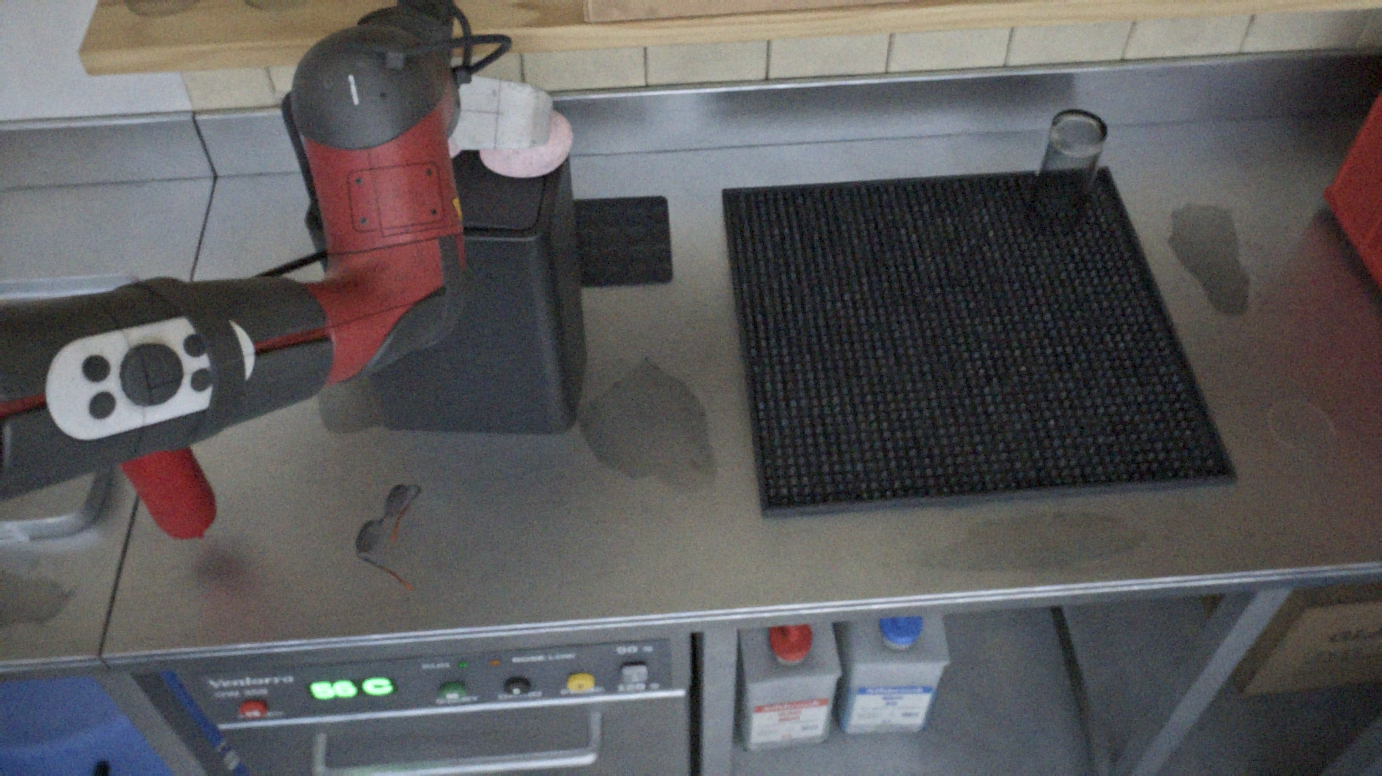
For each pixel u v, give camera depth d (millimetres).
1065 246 1458
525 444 1292
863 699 1759
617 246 1466
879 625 1684
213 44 1079
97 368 621
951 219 1487
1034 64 1534
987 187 1511
